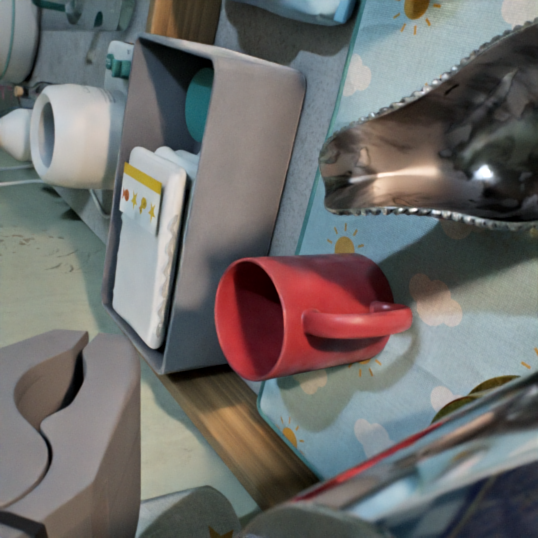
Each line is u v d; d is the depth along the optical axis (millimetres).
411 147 322
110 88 764
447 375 392
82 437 191
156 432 579
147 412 603
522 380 118
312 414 499
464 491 74
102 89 722
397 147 317
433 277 397
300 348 376
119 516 216
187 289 551
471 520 69
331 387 479
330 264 410
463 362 382
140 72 607
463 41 370
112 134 697
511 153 324
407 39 405
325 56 517
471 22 364
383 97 424
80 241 951
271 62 564
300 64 543
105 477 190
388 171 324
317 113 529
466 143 331
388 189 314
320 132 527
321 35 520
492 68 294
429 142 325
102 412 203
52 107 675
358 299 403
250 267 420
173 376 611
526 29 258
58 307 750
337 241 467
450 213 281
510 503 72
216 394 600
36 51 1137
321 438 492
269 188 557
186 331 571
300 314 371
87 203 968
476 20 362
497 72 300
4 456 180
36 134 743
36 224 973
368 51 433
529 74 301
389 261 426
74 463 180
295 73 528
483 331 369
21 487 170
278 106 525
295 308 370
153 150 651
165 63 618
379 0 423
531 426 90
